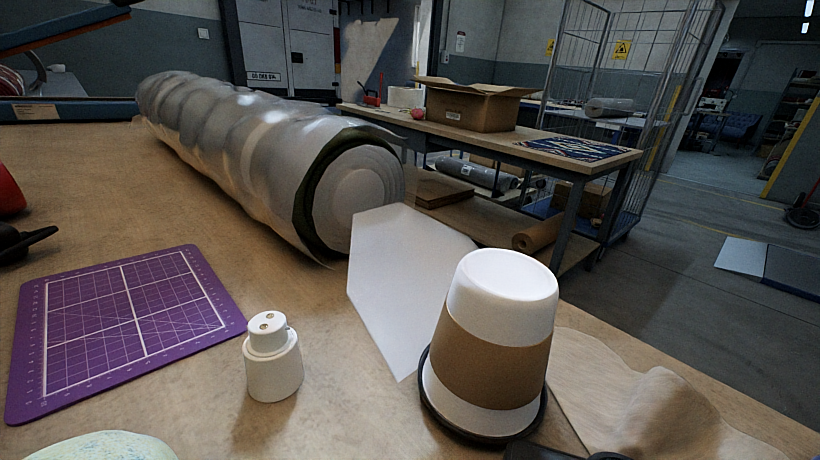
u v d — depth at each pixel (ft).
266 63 17.607
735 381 4.793
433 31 16.574
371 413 0.712
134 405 0.682
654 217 10.705
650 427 0.655
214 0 10.489
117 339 0.818
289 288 1.069
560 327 1.002
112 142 2.390
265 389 0.695
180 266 1.110
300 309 0.985
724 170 18.622
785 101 22.514
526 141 5.834
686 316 6.090
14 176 1.686
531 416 0.688
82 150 2.163
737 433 0.727
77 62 9.007
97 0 8.847
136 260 1.119
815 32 25.887
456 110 6.597
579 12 16.941
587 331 1.008
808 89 26.855
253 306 0.979
